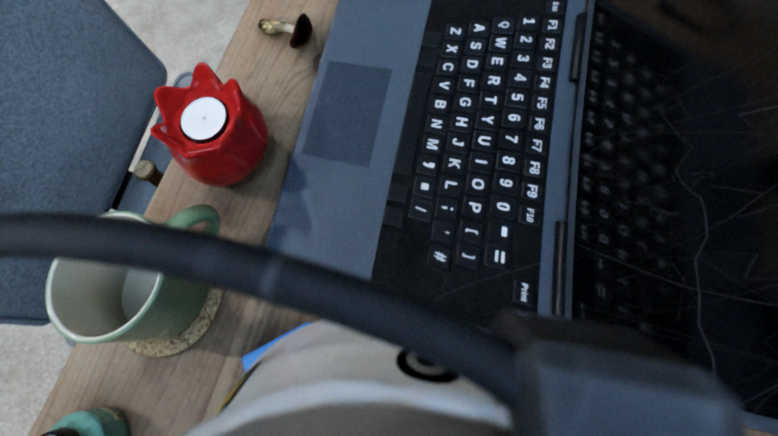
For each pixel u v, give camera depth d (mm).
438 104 415
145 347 389
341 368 70
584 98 381
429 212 378
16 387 1144
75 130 650
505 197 373
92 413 353
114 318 377
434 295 355
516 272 352
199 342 388
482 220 370
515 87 410
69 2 617
